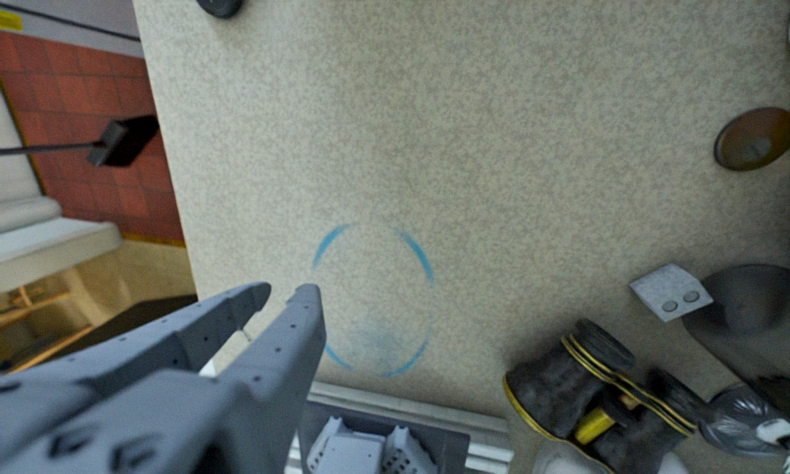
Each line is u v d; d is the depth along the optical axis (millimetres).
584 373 186
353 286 242
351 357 272
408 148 193
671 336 204
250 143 214
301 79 191
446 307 232
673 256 185
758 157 155
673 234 180
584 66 159
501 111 175
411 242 217
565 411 189
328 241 230
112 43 818
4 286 1118
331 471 190
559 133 173
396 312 243
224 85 202
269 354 71
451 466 244
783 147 152
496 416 263
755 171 161
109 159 1213
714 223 174
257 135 211
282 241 240
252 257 252
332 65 184
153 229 1453
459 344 242
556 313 215
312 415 256
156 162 1306
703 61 149
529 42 160
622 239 187
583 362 187
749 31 142
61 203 1513
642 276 193
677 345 206
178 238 1442
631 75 157
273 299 265
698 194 170
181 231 1422
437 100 179
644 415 196
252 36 187
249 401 51
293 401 69
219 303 98
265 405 57
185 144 225
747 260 178
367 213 216
